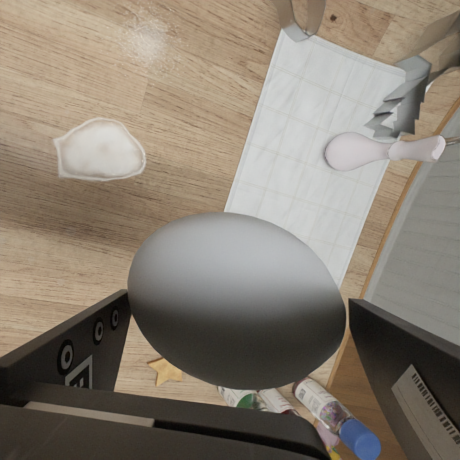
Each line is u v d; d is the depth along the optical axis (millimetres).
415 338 79
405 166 532
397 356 87
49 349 75
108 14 372
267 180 470
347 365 1926
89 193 407
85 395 61
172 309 104
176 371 490
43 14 355
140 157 415
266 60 433
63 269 418
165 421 53
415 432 86
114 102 393
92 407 57
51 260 412
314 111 468
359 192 519
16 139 373
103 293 440
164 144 420
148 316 111
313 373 575
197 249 106
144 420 53
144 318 113
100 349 104
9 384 61
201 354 102
